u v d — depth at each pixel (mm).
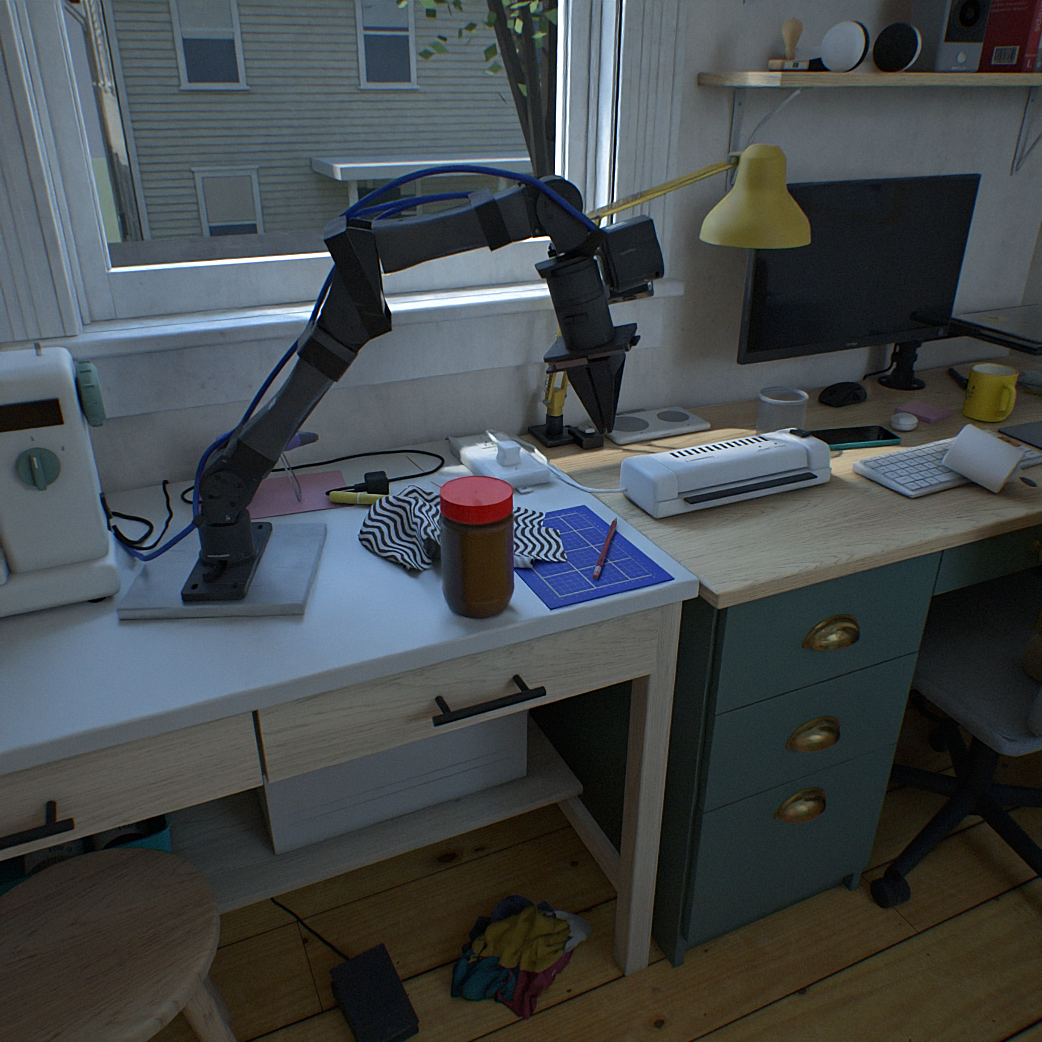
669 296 1646
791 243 1176
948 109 1800
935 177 1613
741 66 1575
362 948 1542
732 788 1347
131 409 1362
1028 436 1643
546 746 1717
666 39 1480
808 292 1596
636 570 1168
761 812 1403
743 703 1278
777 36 1581
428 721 1076
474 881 1671
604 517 1313
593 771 1664
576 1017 1430
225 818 1549
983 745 1661
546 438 1606
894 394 1870
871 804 1528
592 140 1562
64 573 1063
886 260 1641
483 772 1596
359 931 1573
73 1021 945
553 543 1224
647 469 1338
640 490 1352
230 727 965
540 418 1692
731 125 1610
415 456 1521
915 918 1600
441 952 1536
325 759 1035
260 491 1388
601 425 1102
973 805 1702
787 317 1599
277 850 1472
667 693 1256
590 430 1596
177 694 937
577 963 1517
